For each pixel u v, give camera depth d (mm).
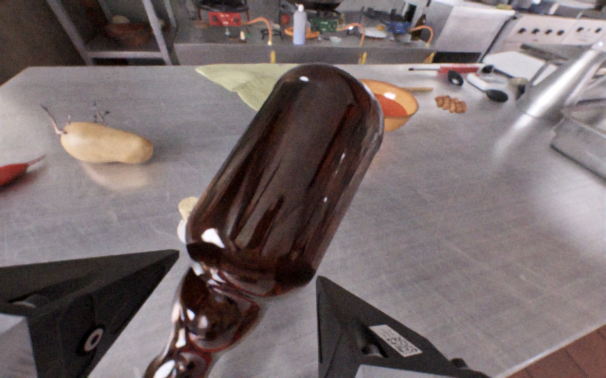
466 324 199
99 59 1732
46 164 280
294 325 186
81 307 58
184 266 210
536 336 197
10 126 322
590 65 444
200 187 278
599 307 221
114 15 1724
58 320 51
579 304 221
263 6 1937
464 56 2431
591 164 378
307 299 200
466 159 375
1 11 1024
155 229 233
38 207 238
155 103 402
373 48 1762
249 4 1899
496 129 459
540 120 509
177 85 458
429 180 329
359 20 2045
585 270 249
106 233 225
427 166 351
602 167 366
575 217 305
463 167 358
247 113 409
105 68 479
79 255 208
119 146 263
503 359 183
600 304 223
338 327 70
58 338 52
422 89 550
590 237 283
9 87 392
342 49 1698
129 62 1916
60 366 55
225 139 349
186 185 278
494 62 735
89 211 240
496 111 520
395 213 279
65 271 67
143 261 86
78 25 1549
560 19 2034
